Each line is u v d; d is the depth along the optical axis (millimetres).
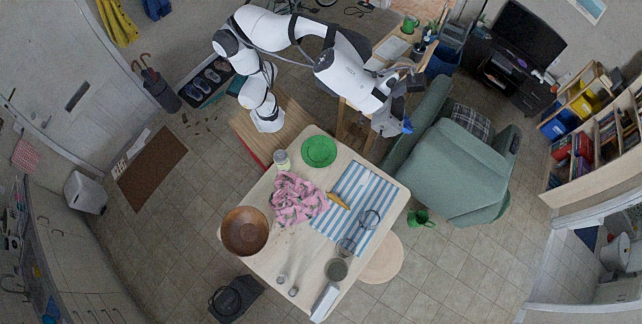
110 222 1535
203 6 1710
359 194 1035
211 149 1865
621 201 940
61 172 1160
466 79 2344
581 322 768
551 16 1448
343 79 499
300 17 570
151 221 1592
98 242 1445
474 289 1545
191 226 1615
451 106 1640
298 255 925
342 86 512
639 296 625
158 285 1408
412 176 1412
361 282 1553
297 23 569
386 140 1985
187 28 1725
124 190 1655
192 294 1421
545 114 2169
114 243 1473
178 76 1971
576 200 1512
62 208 1134
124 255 1451
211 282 1474
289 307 1458
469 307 1490
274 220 973
